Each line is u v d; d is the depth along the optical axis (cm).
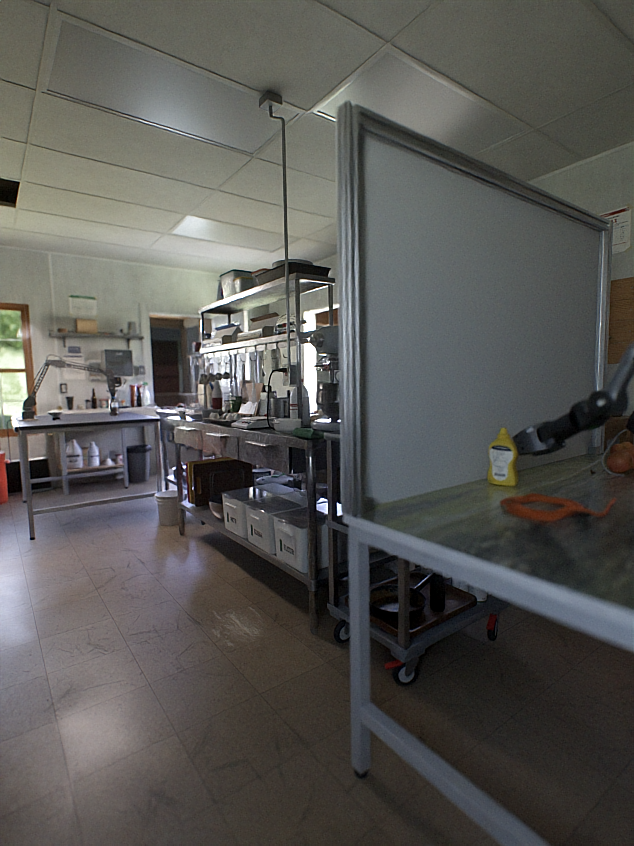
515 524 111.7
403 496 138.2
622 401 115.2
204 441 278.3
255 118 254.6
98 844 111.6
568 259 189.4
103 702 161.5
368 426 127.6
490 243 156.3
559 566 86.4
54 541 330.4
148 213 391.5
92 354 525.3
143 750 140.0
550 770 130.0
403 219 130.6
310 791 124.8
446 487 150.4
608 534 103.3
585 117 259.2
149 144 279.1
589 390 208.9
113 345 537.9
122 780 129.5
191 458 686.3
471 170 141.5
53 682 173.0
